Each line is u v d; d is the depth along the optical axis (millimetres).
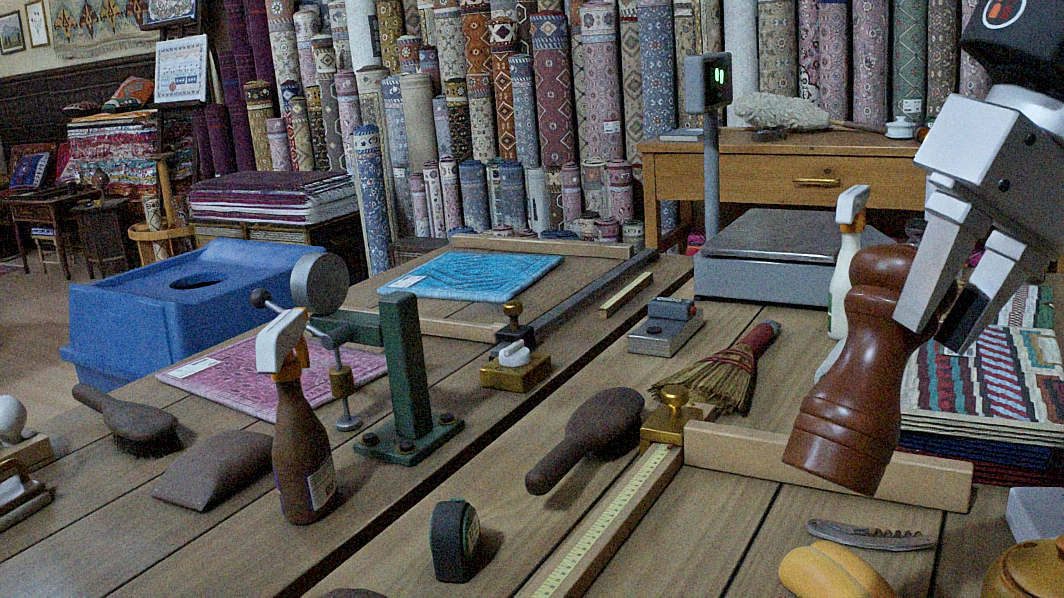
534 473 812
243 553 837
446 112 3853
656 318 1291
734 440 866
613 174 3258
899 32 2779
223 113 4852
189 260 2036
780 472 849
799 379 1101
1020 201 364
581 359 1302
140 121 5430
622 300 1512
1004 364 907
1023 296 1261
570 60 3644
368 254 3920
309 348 1395
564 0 3592
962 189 370
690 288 1522
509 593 720
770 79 3015
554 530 810
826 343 1214
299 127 4484
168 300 1602
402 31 4292
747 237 1431
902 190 2484
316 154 4508
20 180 6787
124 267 5344
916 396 854
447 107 3791
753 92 2902
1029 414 788
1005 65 373
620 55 3716
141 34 6003
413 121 3900
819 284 1320
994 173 353
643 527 802
